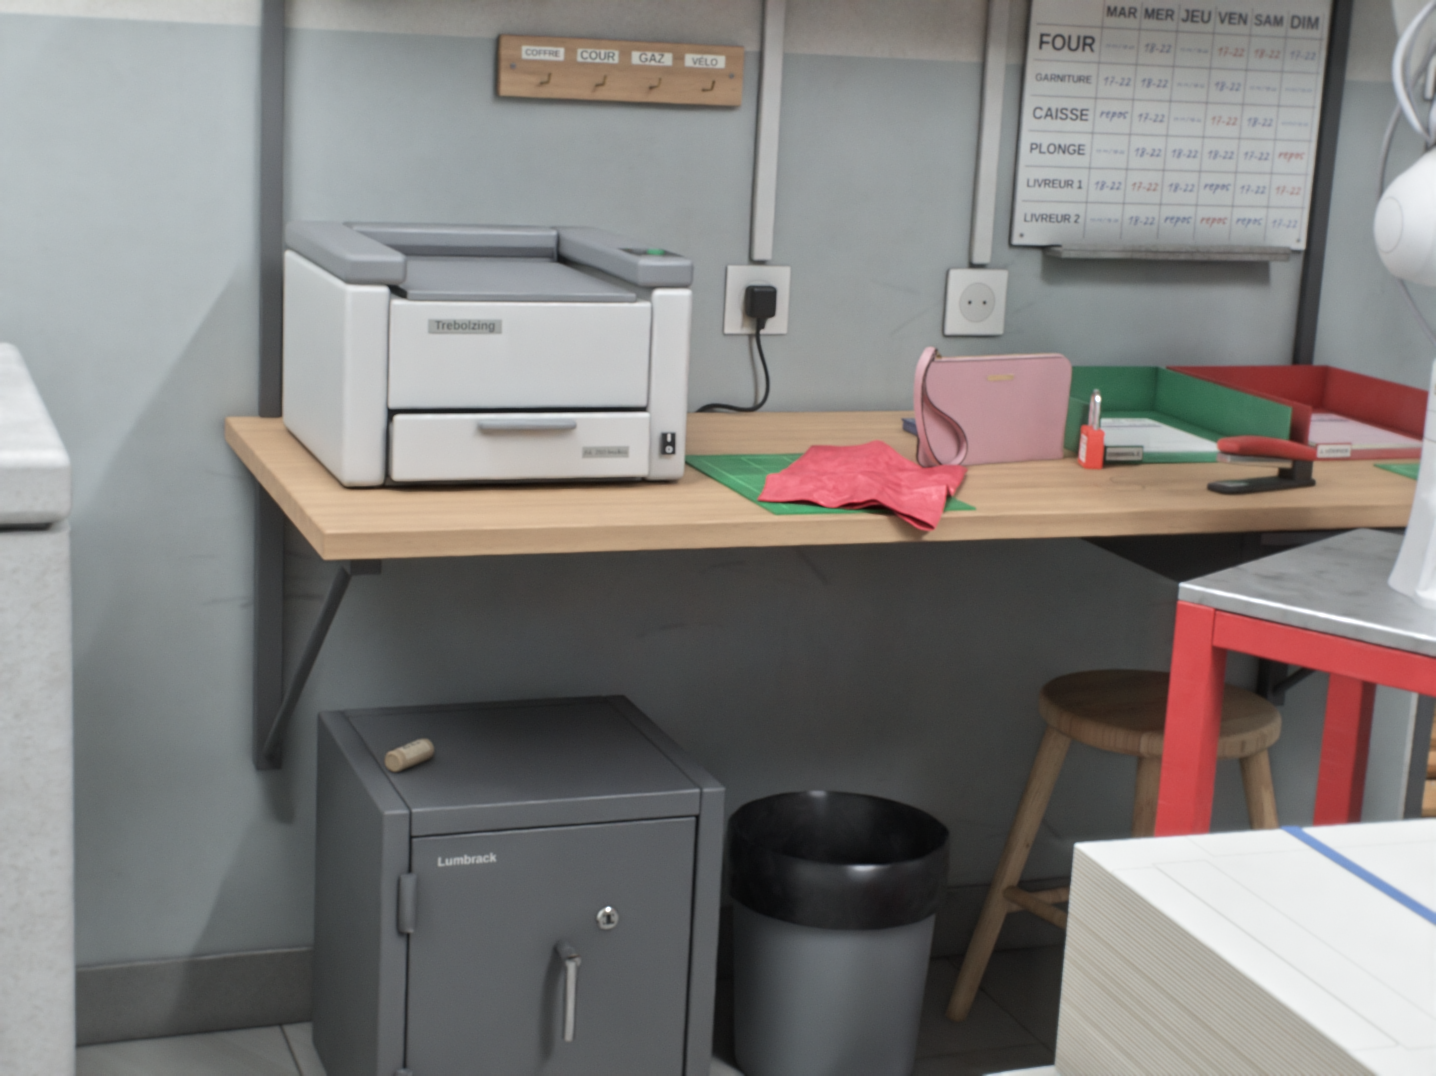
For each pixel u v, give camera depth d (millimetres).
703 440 2653
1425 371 3215
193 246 2590
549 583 2829
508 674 2837
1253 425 2799
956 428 2557
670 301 2341
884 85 2837
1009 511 2346
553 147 2709
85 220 2543
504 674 2835
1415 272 2006
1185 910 1313
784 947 2667
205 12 2538
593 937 2486
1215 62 2977
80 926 2720
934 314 2931
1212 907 1320
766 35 2756
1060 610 3094
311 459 2419
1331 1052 1154
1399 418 2976
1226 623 2070
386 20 2609
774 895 2649
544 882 2451
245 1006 2806
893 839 2846
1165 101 2964
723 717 2954
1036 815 2865
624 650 2885
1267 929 1291
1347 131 3084
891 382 2931
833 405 2910
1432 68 3096
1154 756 2687
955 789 3100
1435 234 1979
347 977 2564
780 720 2984
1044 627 3092
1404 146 3120
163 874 2741
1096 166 2950
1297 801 3304
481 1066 2473
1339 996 1205
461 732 2641
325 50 2593
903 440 2723
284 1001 2822
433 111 2650
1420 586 2070
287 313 2522
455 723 2673
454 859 2408
